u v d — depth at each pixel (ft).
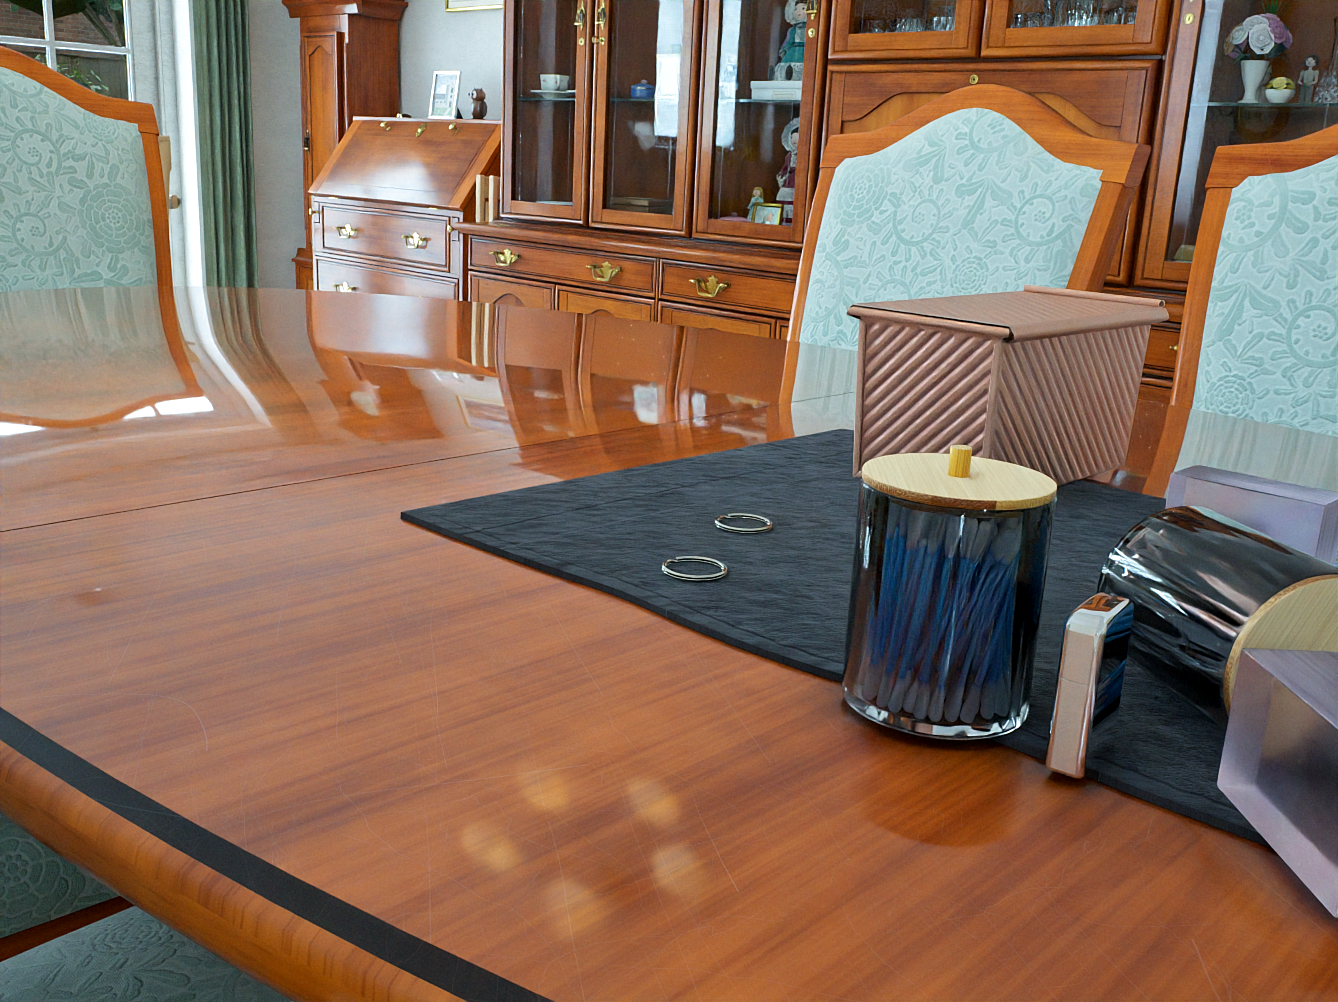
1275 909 1.167
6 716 1.427
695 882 1.163
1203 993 1.041
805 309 5.405
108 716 1.434
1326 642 1.396
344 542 2.099
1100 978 1.053
